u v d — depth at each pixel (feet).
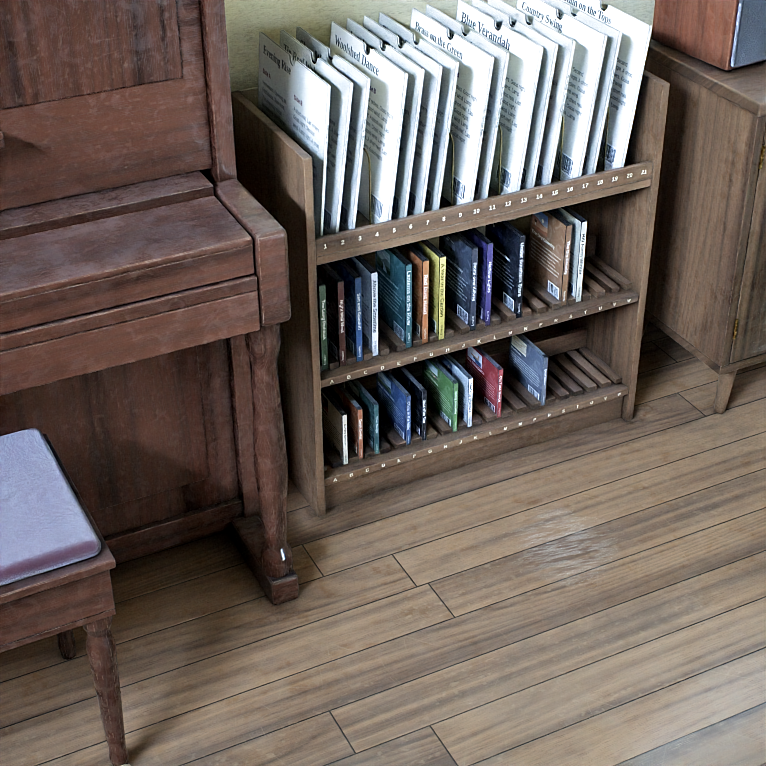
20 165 7.271
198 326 7.295
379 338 9.173
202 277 7.172
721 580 8.840
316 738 7.767
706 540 9.170
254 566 8.822
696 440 10.111
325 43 9.079
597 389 10.148
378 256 9.171
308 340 8.669
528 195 8.846
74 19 7.003
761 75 9.171
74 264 6.959
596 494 9.590
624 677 8.139
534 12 9.215
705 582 8.826
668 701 7.979
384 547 9.137
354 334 8.917
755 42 9.158
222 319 7.340
